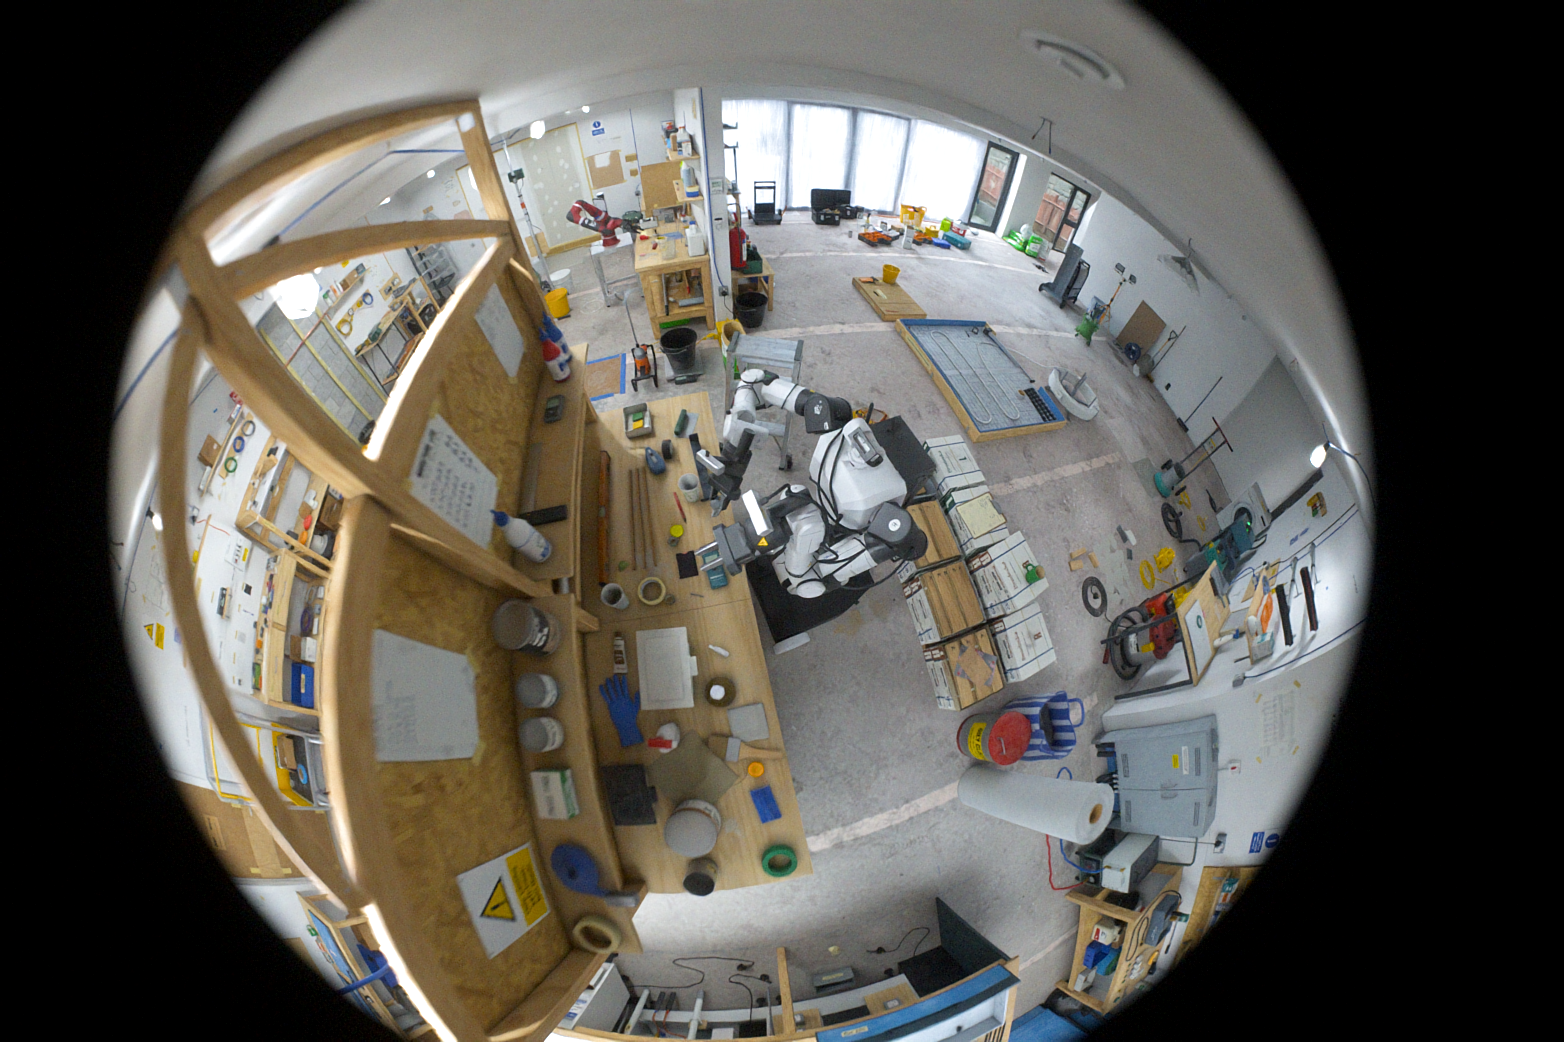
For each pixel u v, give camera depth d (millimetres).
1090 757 1341
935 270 4177
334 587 275
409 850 209
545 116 885
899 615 2011
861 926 1046
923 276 4040
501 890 318
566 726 664
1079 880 774
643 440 1623
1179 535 2022
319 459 266
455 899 215
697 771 978
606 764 980
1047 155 1104
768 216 4867
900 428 998
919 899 1097
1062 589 1984
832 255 4242
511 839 442
